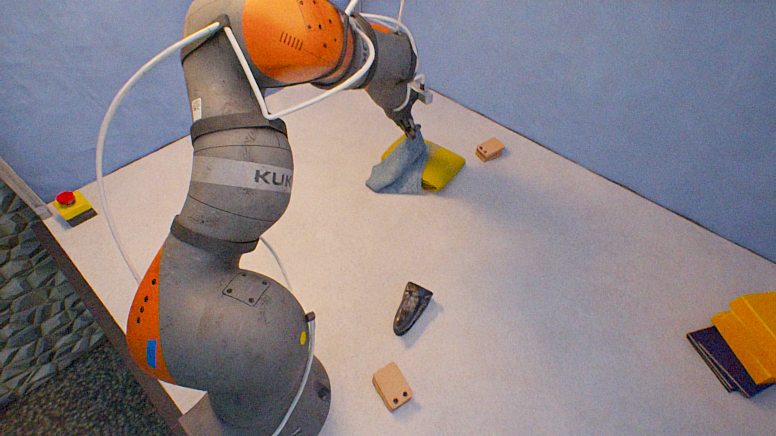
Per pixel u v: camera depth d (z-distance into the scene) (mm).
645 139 1187
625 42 1081
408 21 1535
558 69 1243
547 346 961
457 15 1377
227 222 526
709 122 1054
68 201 1110
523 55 1293
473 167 1351
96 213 1171
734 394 905
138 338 531
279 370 551
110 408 1693
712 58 980
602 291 1061
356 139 1427
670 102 1090
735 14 909
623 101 1165
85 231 1139
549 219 1214
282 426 710
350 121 1491
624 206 1256
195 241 522
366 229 1170
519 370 923
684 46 1000
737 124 1016
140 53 1170
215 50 536
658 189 1240
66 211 1113
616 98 1174
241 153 520
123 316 981
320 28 523
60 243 1111
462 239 1157
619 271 1102
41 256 1454
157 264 537
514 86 1377
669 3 974
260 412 653
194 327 508
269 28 504
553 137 1387
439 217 1207
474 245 1144
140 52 1168
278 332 539
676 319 1016
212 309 517
